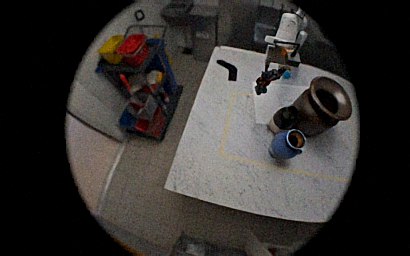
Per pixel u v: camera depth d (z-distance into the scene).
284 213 0.690
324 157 0.812
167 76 1.482
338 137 0.867
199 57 2.283
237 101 0.986
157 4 1.595
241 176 0.777
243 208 0.708
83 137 1.794
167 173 1.610
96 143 1.758
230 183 0.762
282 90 1.028
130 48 1.048
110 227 1.197
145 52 1.069
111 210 1.416
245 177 0.775
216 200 0.726
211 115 0.940
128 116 1.593
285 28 0.398
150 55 1.062
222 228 1.372
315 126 0.683
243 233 1.347
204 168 0.796
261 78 0.507
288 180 0.763
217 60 1.157
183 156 0.825
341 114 0.602
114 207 1.433
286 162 0.806
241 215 1.424
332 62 1.510
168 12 1.672
